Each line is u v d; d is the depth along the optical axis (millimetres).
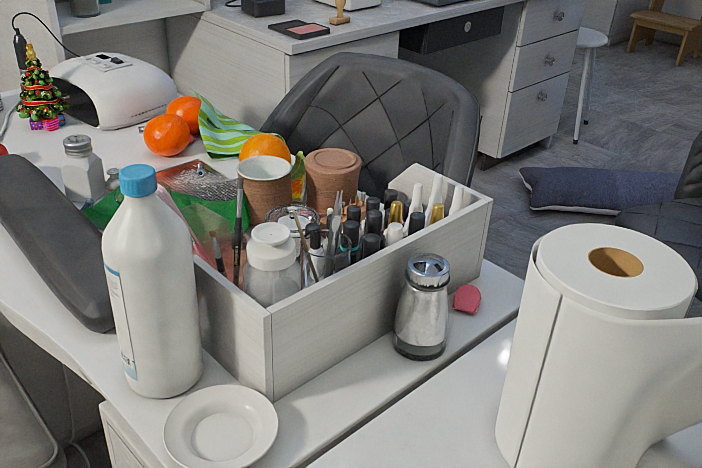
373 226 792
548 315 545
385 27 1978
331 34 1852
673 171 2947
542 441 597
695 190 1748
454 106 1239
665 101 3688
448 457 650
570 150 3091
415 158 1371
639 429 592
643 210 1655
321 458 643
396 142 1417
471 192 856
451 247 821
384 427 679
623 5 4415
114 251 605
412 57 2951
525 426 611
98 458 1547
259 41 1859
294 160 1183
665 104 3648
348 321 733
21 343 1342
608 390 539
